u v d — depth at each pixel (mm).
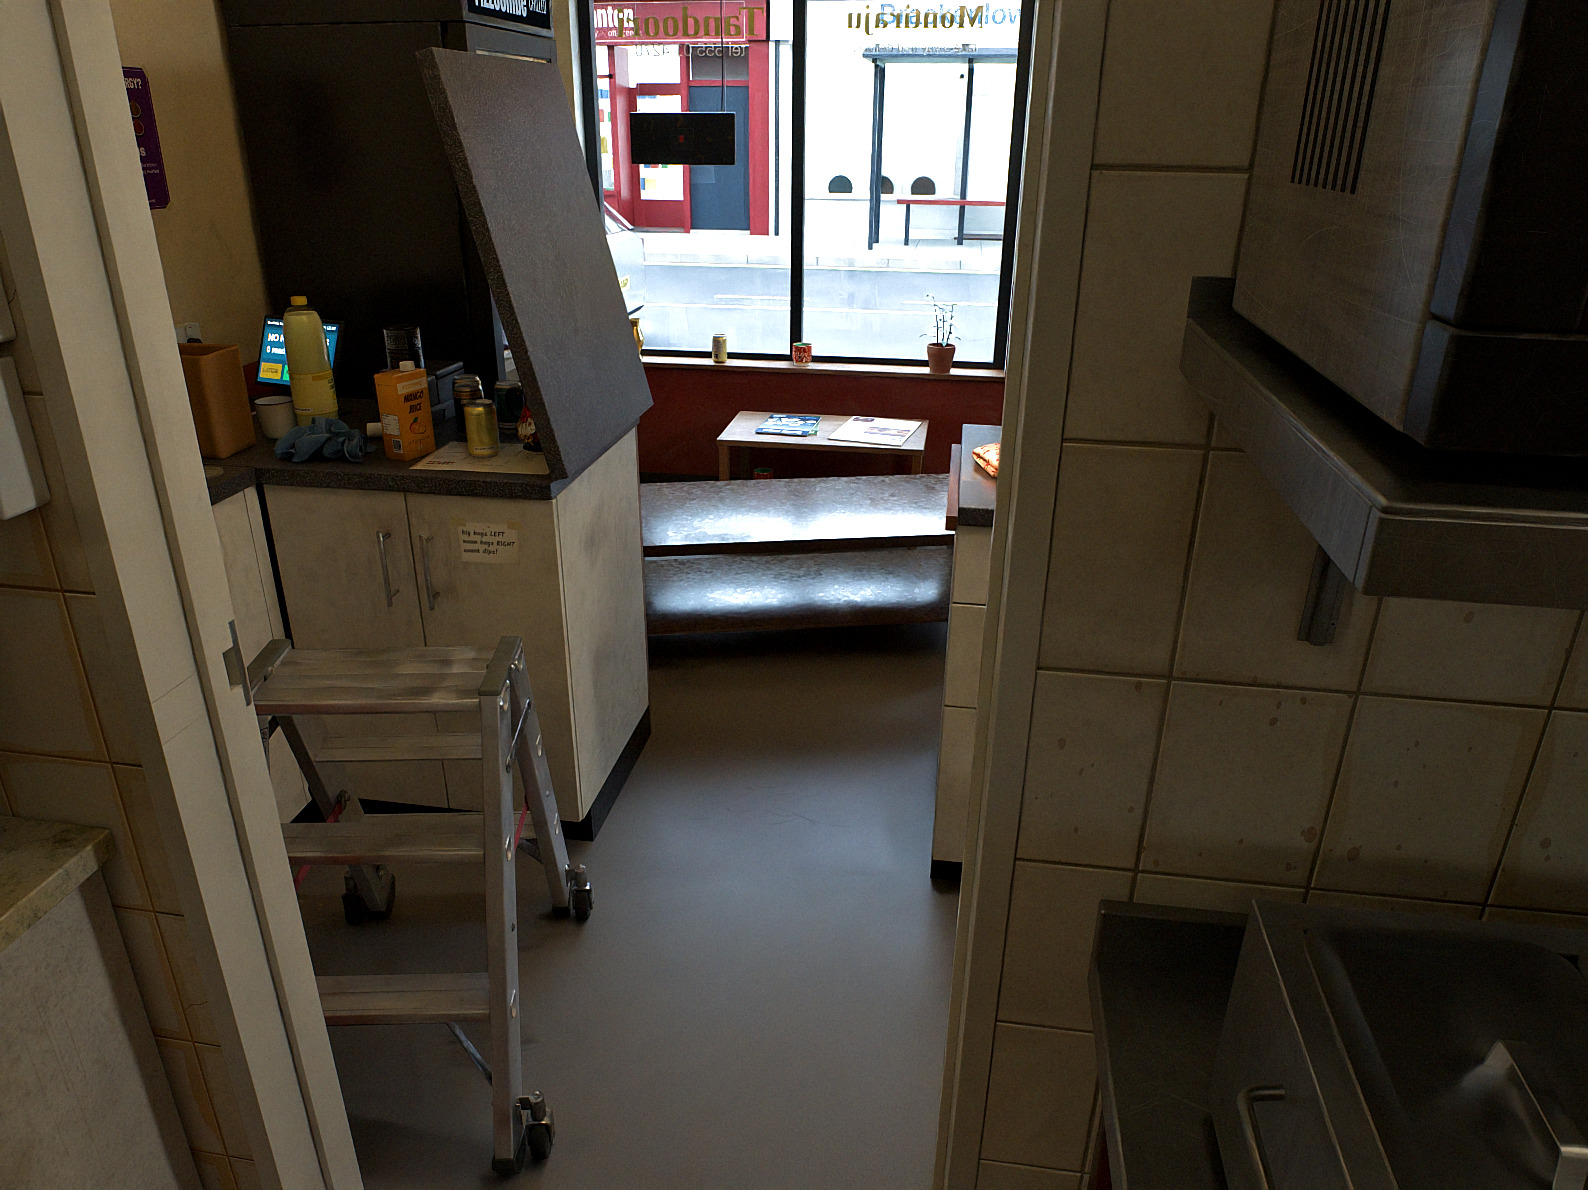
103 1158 1246
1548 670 869
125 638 1090
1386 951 727
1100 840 1000
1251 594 885
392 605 2296
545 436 2116
